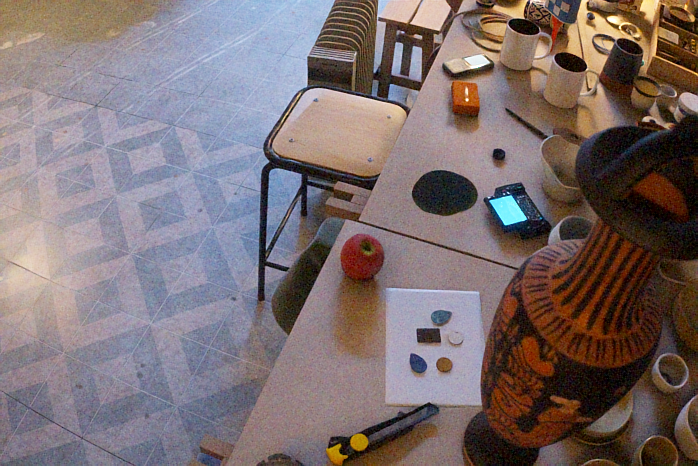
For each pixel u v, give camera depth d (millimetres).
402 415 795
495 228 1039
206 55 2815
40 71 2732
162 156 2344
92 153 2345
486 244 1014
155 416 1650
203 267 2004
